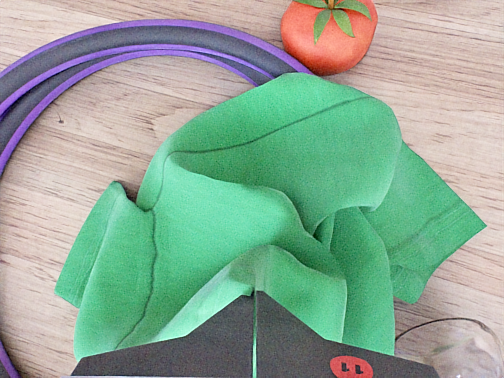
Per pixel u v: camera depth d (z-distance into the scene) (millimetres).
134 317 210
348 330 186
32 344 247
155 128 265
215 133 235
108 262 221
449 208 230
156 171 235
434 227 225
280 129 228
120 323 208
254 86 263
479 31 252
